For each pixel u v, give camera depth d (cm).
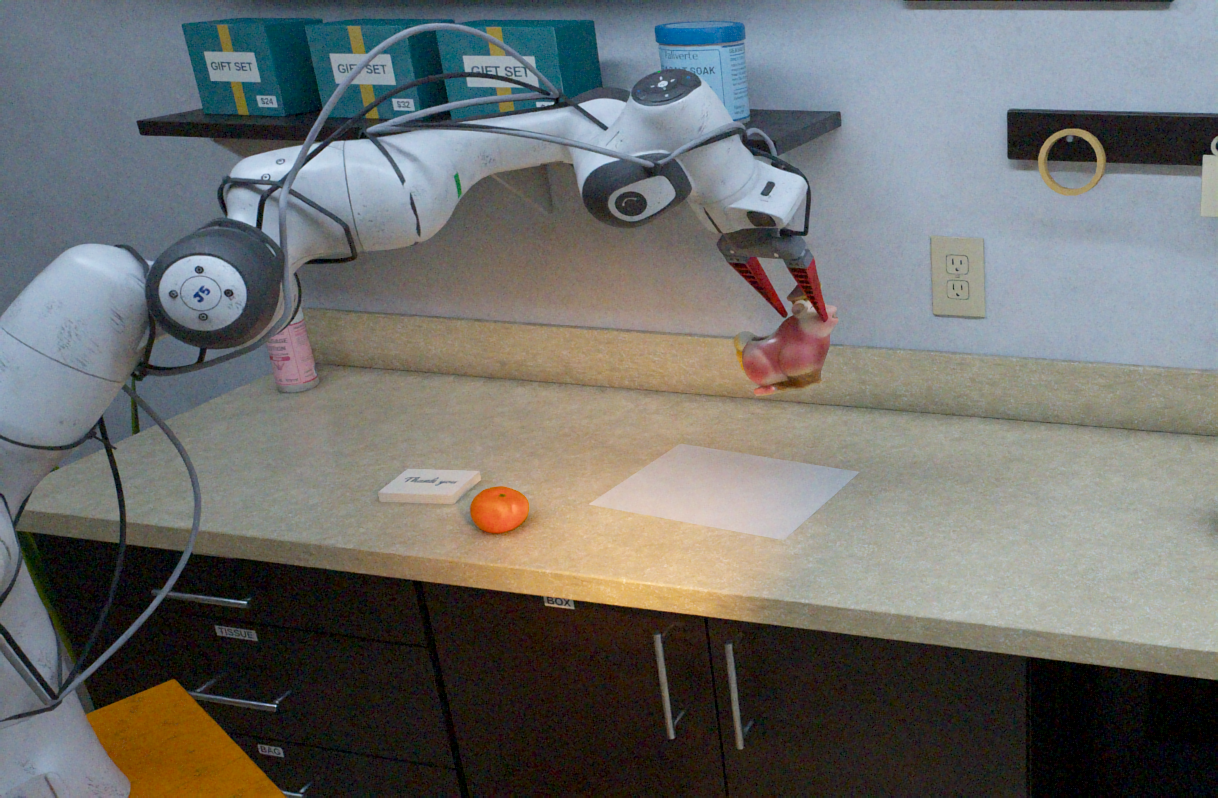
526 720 161.5
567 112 132.4
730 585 141.9
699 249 190.2
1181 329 176.8
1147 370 178.4
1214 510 157.9
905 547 149.8
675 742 156.7
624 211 127.6
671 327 196.7
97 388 112.9
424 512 160.3
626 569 145.7
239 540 155.8
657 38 161.7
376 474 171.5
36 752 117.6
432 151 122.2
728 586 141.7
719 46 160.7
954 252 180.0
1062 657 133.1
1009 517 156.9
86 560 169.9
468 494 165.2
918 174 177.3
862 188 180.1
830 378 191.3
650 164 124.0
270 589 163.5
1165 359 179.0
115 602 171.7
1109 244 174.5
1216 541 150.2
